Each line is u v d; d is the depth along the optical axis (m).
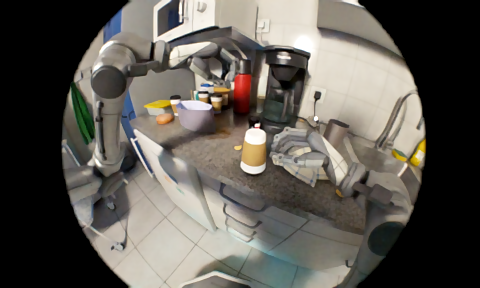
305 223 0.297
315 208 0.215
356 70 0.407
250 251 0.755
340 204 0.217
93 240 0.447
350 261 0.293
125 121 0.870
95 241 0.453
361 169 0.139
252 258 0.708
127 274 0.386
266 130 0.476
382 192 0.075
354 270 0.079
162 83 0.683
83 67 0.521
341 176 0.158
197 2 0.241
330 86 0.516
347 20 0.237
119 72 0.090
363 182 0.132
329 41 0.405
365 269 0.062
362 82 0.416
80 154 0.750
